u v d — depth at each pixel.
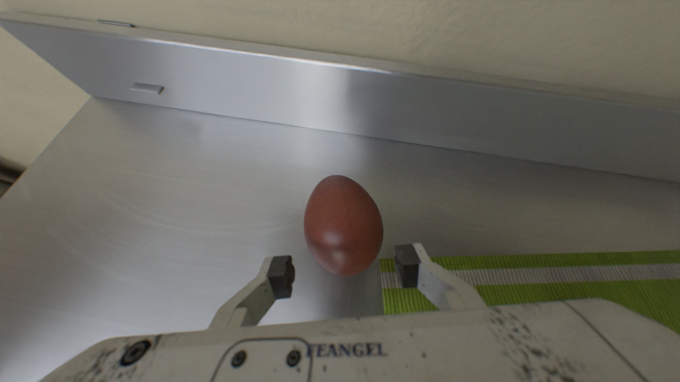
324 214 0.138
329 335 0.071
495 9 0.132
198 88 0.208
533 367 0.058
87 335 0.155
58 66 0.212
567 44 0.142
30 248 0.178
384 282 0.171
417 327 0.071
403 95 0.177
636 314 0.068
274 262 0.118
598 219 0.201
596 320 0.067
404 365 0.062
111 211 0.193
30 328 0.155
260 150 0.223
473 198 0.207
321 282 0.173
